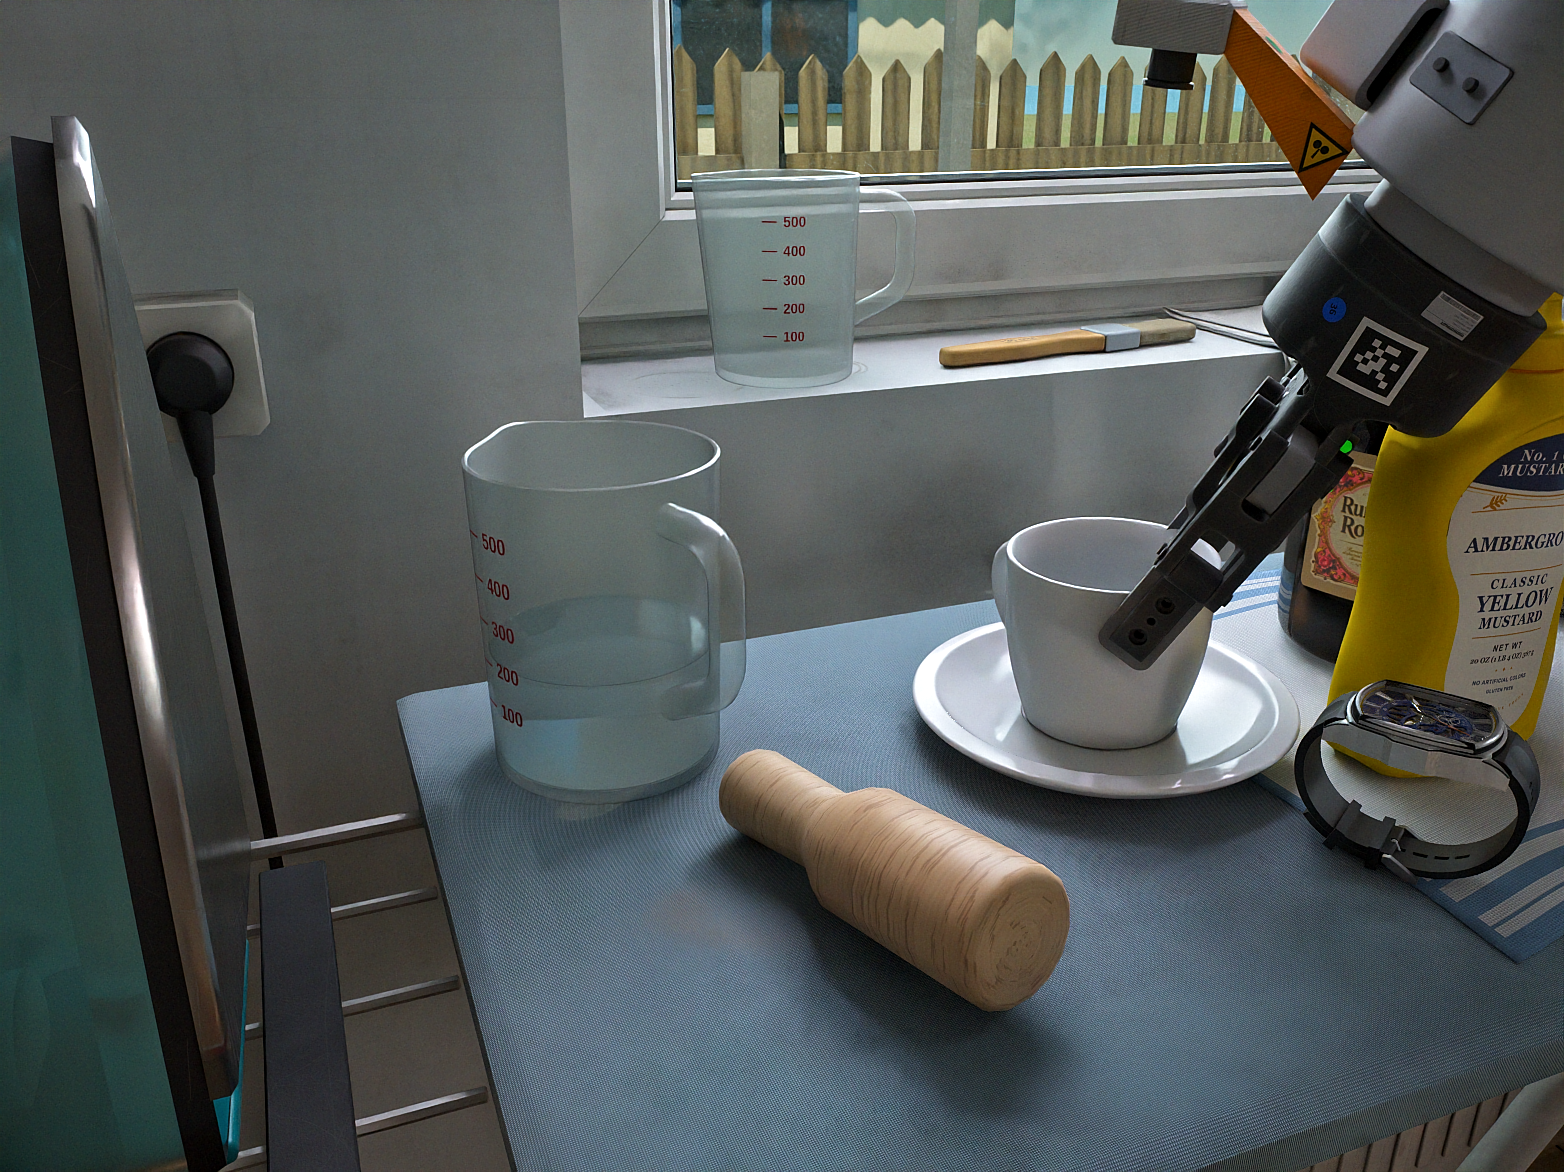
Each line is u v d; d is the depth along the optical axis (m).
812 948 0.399
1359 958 0.393
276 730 0.726
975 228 0.932
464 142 0.654
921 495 0.831
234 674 0.650
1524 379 0.441
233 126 0.613
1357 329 0.395
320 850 0.762
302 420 0.672
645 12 0.795
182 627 0.340
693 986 0.382
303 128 0.625
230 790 0.396
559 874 0.436
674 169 0.857
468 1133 0.877
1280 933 0.405
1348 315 0.397
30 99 0.580
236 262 0.634
